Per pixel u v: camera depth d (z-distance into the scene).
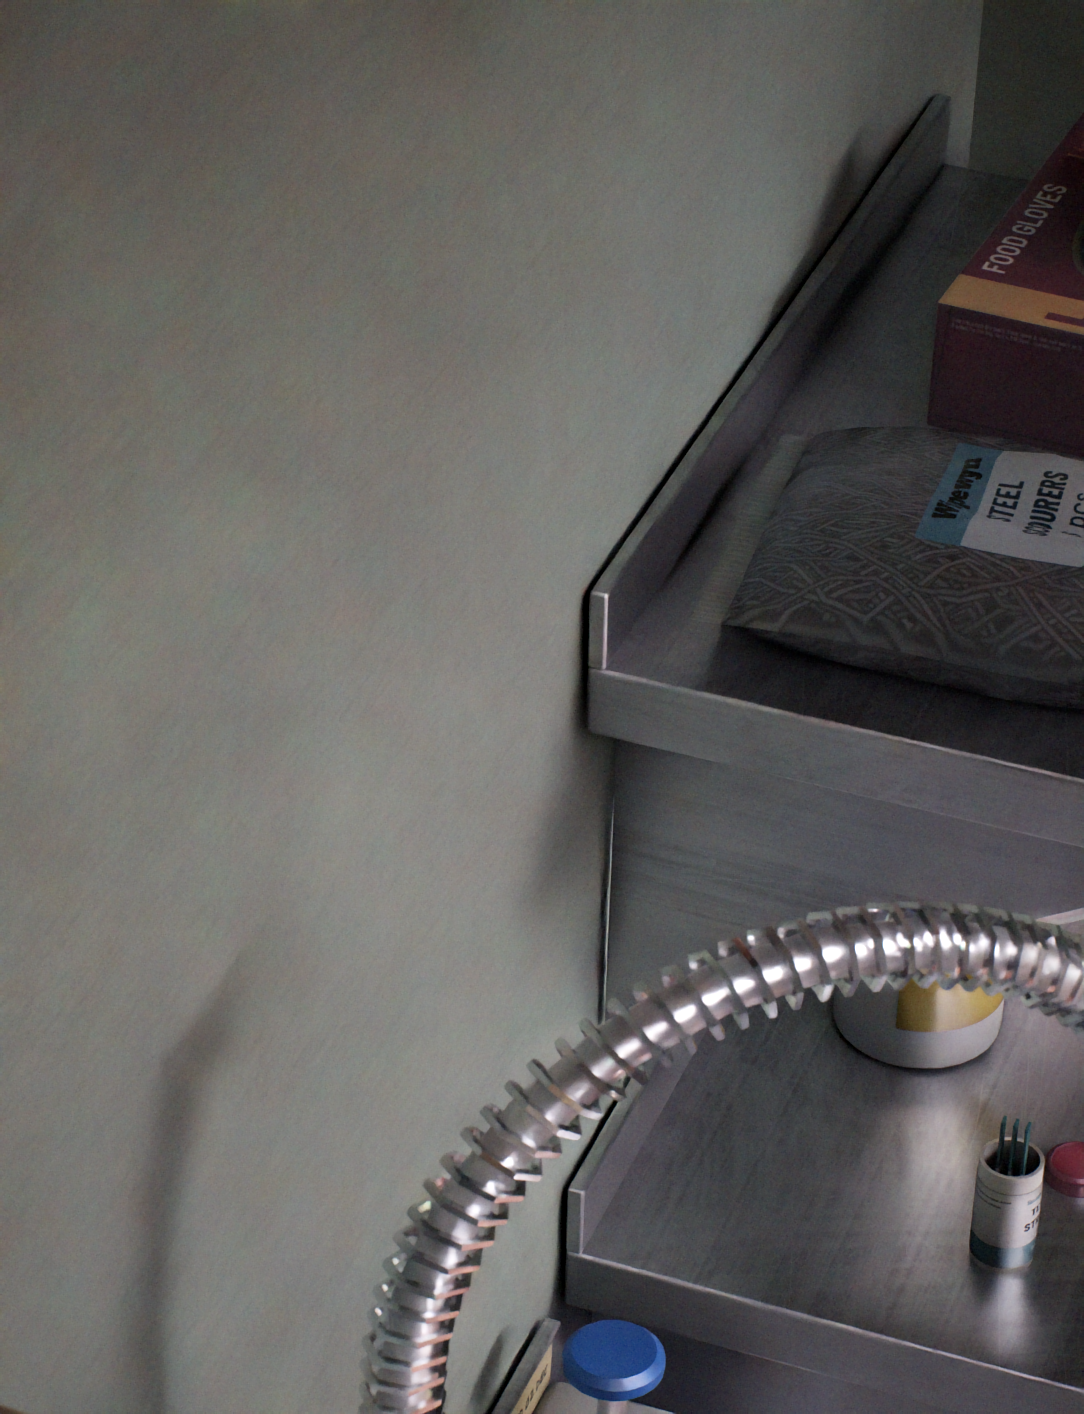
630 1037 1.438
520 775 1.784
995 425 2.000
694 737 1.831
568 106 1.644
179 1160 1.487
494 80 1.553
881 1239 2.035
